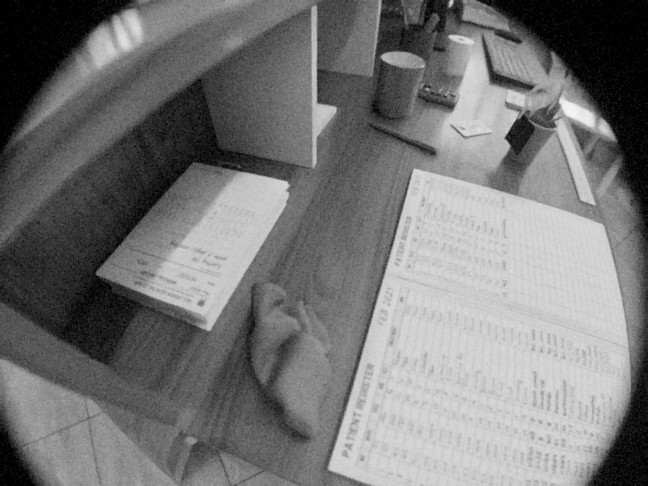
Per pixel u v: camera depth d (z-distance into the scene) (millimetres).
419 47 582
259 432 258
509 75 645
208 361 293
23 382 1001
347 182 436
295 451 250
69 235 285
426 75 653
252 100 392
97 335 308
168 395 275
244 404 271
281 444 253
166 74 129
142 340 305
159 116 346
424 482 226
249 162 465
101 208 313
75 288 310
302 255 364
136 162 338
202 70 150
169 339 306
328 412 267
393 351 286
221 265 315
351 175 444
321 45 616
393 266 340
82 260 309
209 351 299
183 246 330
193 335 308
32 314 266
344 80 628
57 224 268
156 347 301
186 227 346
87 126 103
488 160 469
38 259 259
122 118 117
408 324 301
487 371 273
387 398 262
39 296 270
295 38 307
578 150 504
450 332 295
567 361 275
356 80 629
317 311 322
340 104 565
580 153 498
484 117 549
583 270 335
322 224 391
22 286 249
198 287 301
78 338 306
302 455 248
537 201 417
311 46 309
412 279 330
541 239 362
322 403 272
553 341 287
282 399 229
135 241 336
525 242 359
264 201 367
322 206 409
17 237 231
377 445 242
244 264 341
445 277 331
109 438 913
